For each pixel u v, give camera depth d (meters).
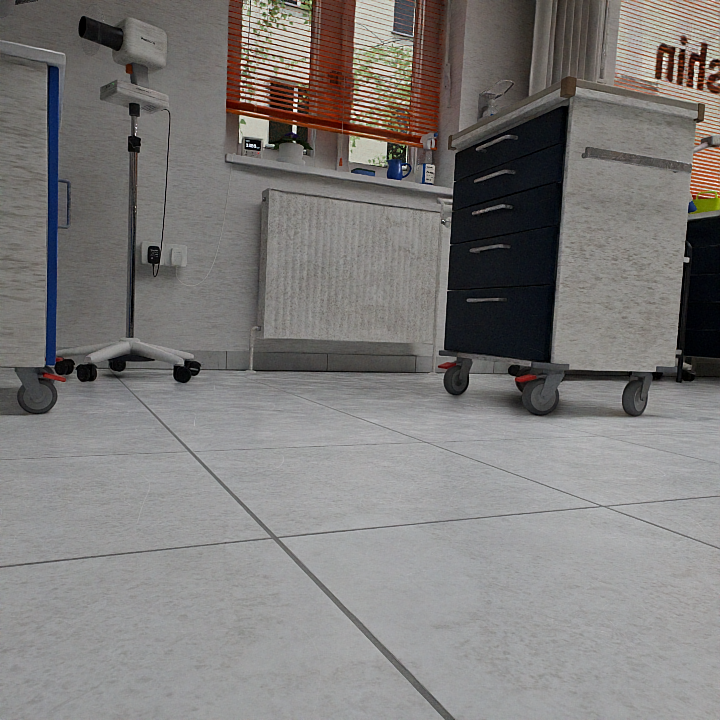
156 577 0.567
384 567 0.614
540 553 0.675
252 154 2.729
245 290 2.748
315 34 3.047
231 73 2.775
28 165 1.313
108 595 0.528
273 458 1.064
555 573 0.622
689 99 3.965
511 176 1.871
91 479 0.882
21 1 1.244
